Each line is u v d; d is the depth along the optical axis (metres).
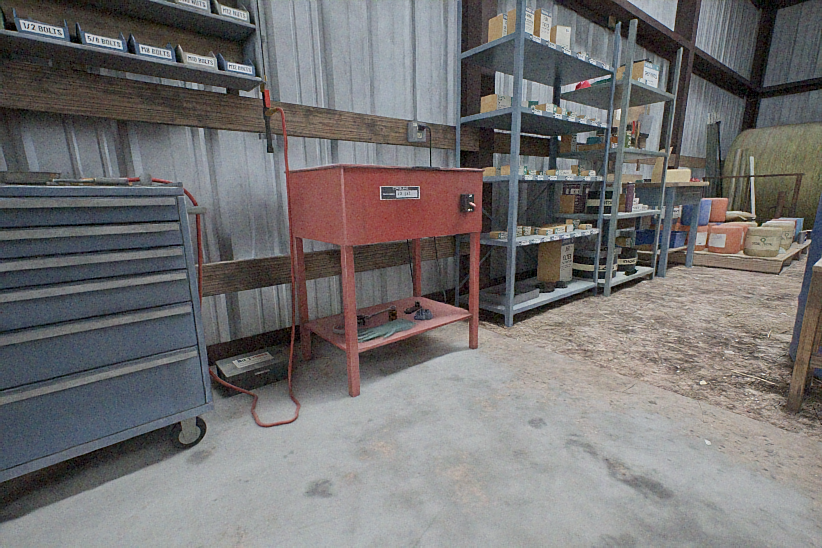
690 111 5.534
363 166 1.406
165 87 1.477
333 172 1.405
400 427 1.352
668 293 3.042
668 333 2.199
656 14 4.403
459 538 0.922
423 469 1.148
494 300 2.482
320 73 2.054
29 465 0.994
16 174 1.104
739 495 1.048
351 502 1.032
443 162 2.695
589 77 2.771
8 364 0.940
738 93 6.803
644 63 3.065
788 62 6.755
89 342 1.028
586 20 3.547
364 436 1.306
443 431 1.326
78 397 1.031
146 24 1.403
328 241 1.516
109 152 1.556
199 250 1.407
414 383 1.661
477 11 2.562
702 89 5.693
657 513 0.989
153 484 1.116
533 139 2.989
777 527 0.953
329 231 1.497
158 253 1.069
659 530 0.941
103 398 1.065
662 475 1.118
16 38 1.110
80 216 0.979
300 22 1.946
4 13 1.197
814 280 1.344
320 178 1.490
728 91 6.391
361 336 1.675
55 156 1.462
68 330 0.976
